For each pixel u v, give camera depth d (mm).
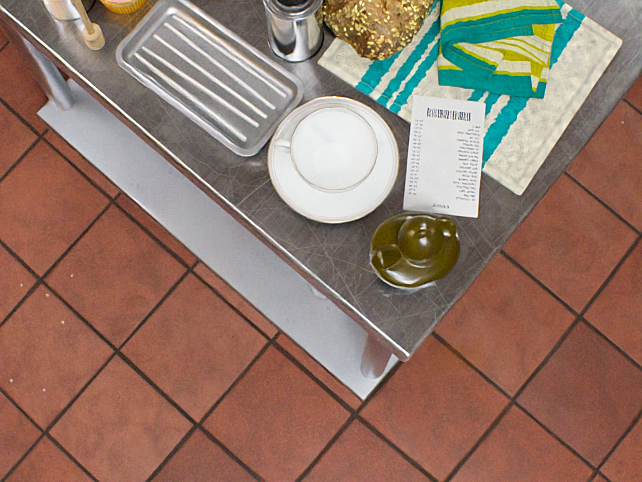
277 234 1007
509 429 1842
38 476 1828
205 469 1830
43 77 1590
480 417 1848
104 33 1063
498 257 1921
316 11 961
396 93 1038
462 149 1021
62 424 1852
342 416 1852
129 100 1043
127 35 1044
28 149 1986
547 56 1039
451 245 966
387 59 1046
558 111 1031
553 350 1878
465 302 1901
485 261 999
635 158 1968
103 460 1836
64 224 1946
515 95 1025
